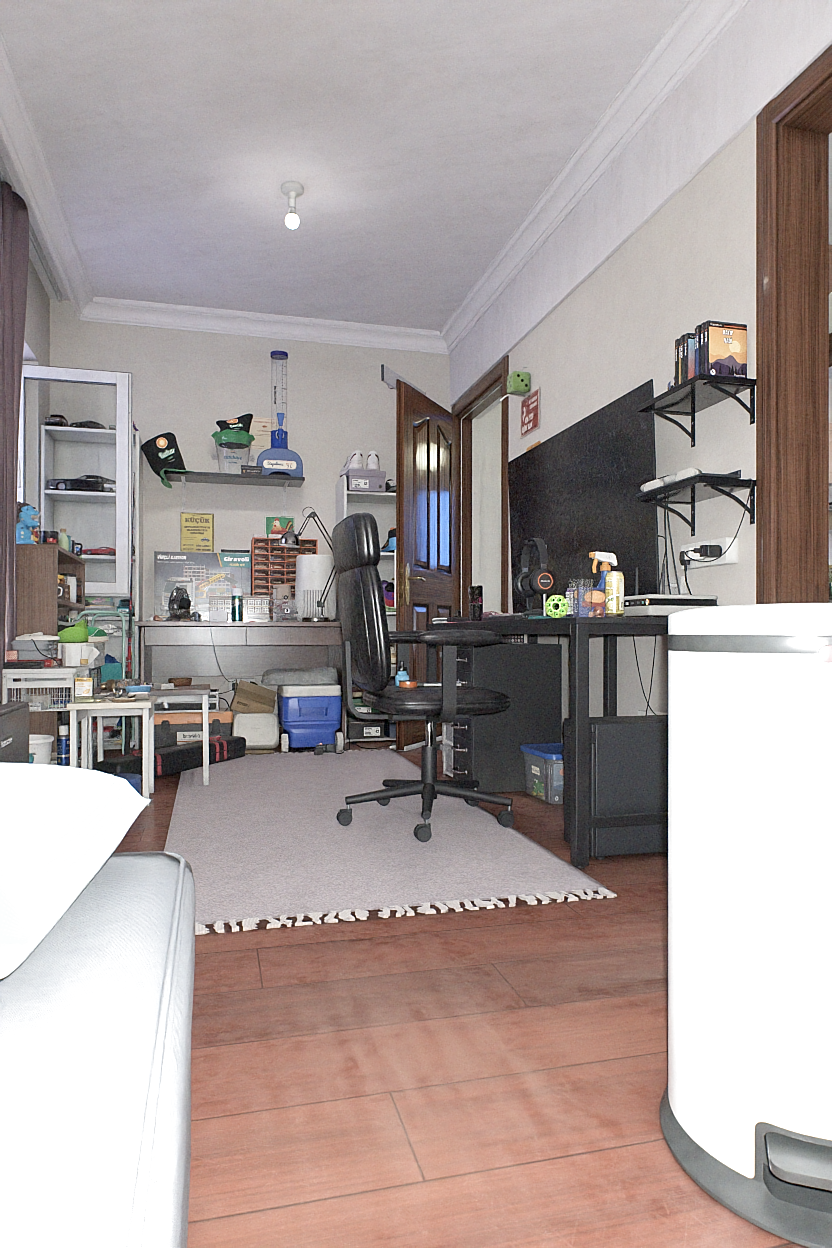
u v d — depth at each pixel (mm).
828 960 887
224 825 2702
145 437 4843
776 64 2244
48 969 559
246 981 1502
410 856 2327
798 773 900
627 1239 862
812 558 2274
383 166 3376
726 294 2492
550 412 3787
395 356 5234
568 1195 930
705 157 2566
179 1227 438
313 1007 1398
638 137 2970
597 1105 1108
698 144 2603
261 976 1524
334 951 1645
